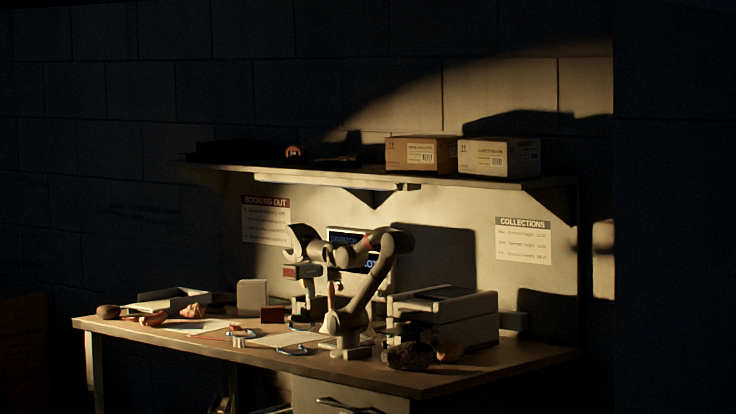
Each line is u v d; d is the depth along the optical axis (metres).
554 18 4.238
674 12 1.319
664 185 1.343
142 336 4.653
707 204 1.313
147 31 5.613
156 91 5.609
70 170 6.074
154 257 5.718
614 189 1.383
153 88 5.621
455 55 4.522
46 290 6.290
